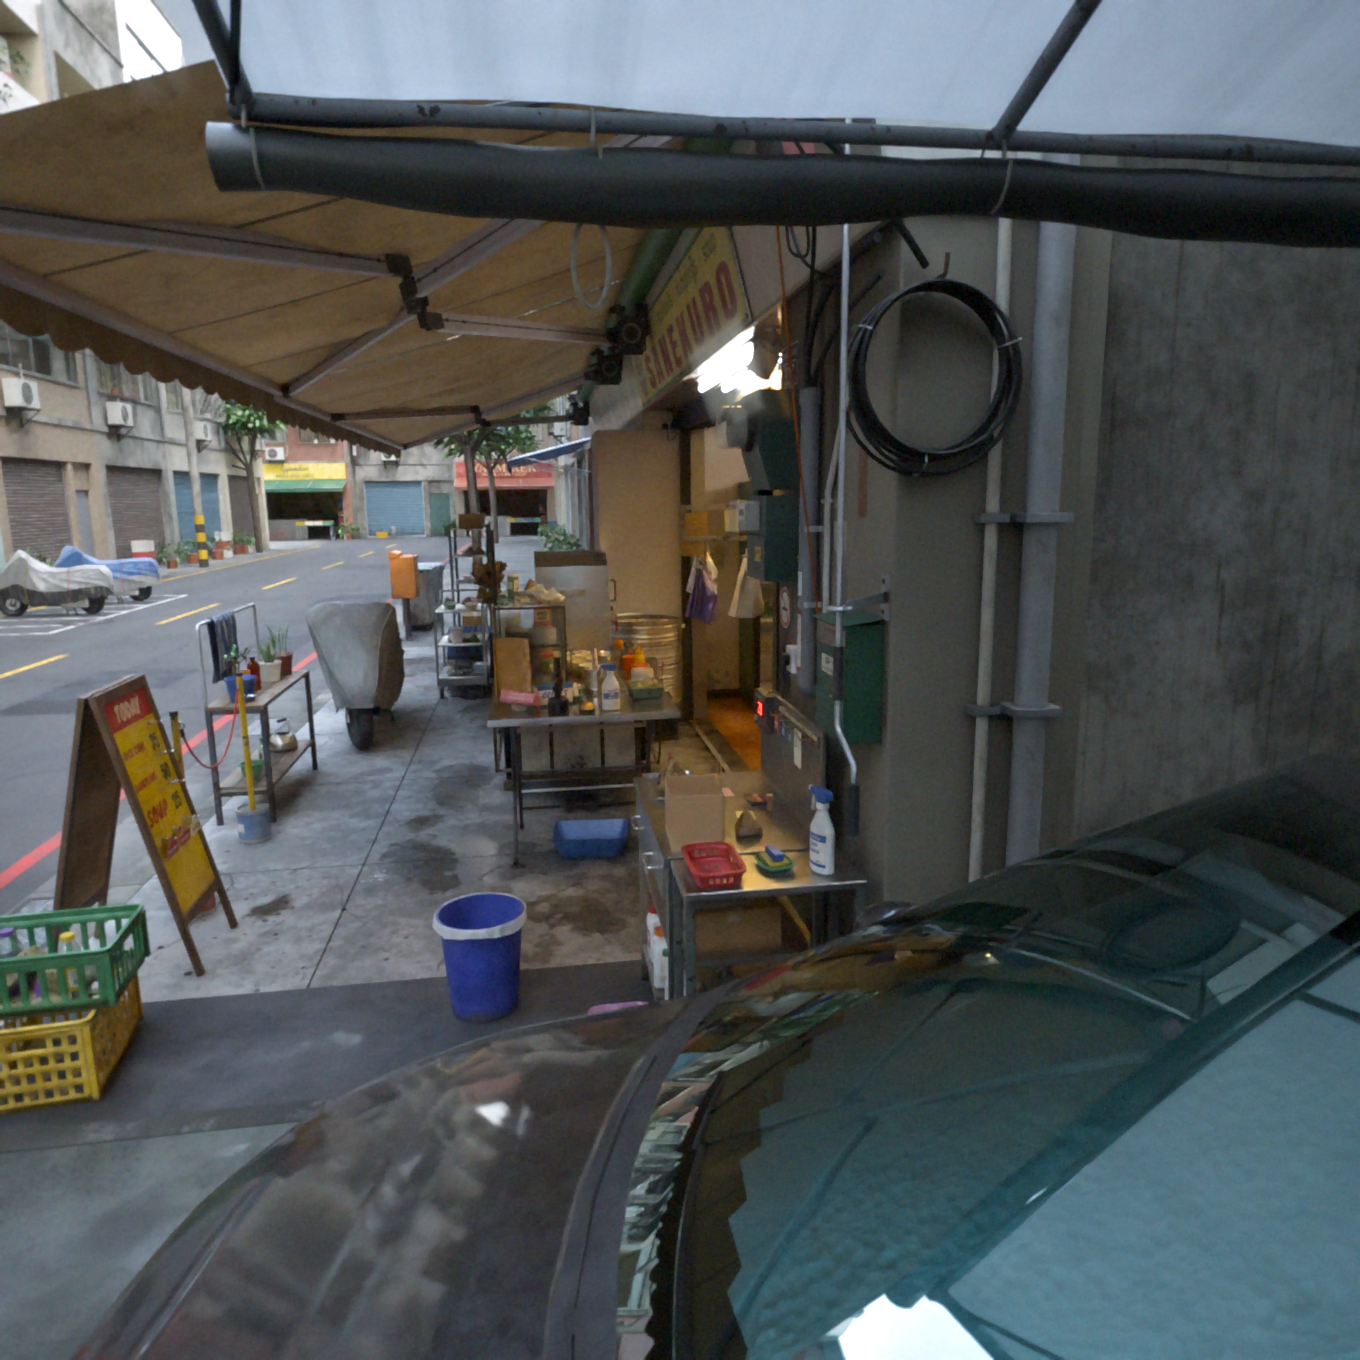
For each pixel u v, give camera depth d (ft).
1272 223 6.445
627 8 4.982
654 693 16.460
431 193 5.667
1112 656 9.920
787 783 10.596
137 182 7.721
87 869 12.526
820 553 10.002
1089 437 8.063
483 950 10.849
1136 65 5.647
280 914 14.077
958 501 7.987
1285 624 10.167
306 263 10.276
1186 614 9.964
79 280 9.716
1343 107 6.116
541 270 15.237
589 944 13.000
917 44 5.417
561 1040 5.567
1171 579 9.864
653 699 16.447
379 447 32.404
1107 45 5.492
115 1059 10.292
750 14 5.055
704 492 24.972
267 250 9.801
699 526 15.175
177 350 12.932
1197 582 9.916
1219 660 10.123
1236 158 6.390
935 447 7.678
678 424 24.449
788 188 5.895
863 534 8.680
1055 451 7.715
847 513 9.095
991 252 7.650
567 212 5.810
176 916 12.055
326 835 17.387
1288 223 6.457
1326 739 10.509
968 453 7.925
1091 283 7.823
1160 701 10.104
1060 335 7.540
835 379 9.282
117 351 11.425
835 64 5.503
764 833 9.647
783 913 10.383
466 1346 3.326
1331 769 4.445
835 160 5.948
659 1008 5.737
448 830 17.565
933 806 8.467
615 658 17.829
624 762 18.716
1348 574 10.175
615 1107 4.517
